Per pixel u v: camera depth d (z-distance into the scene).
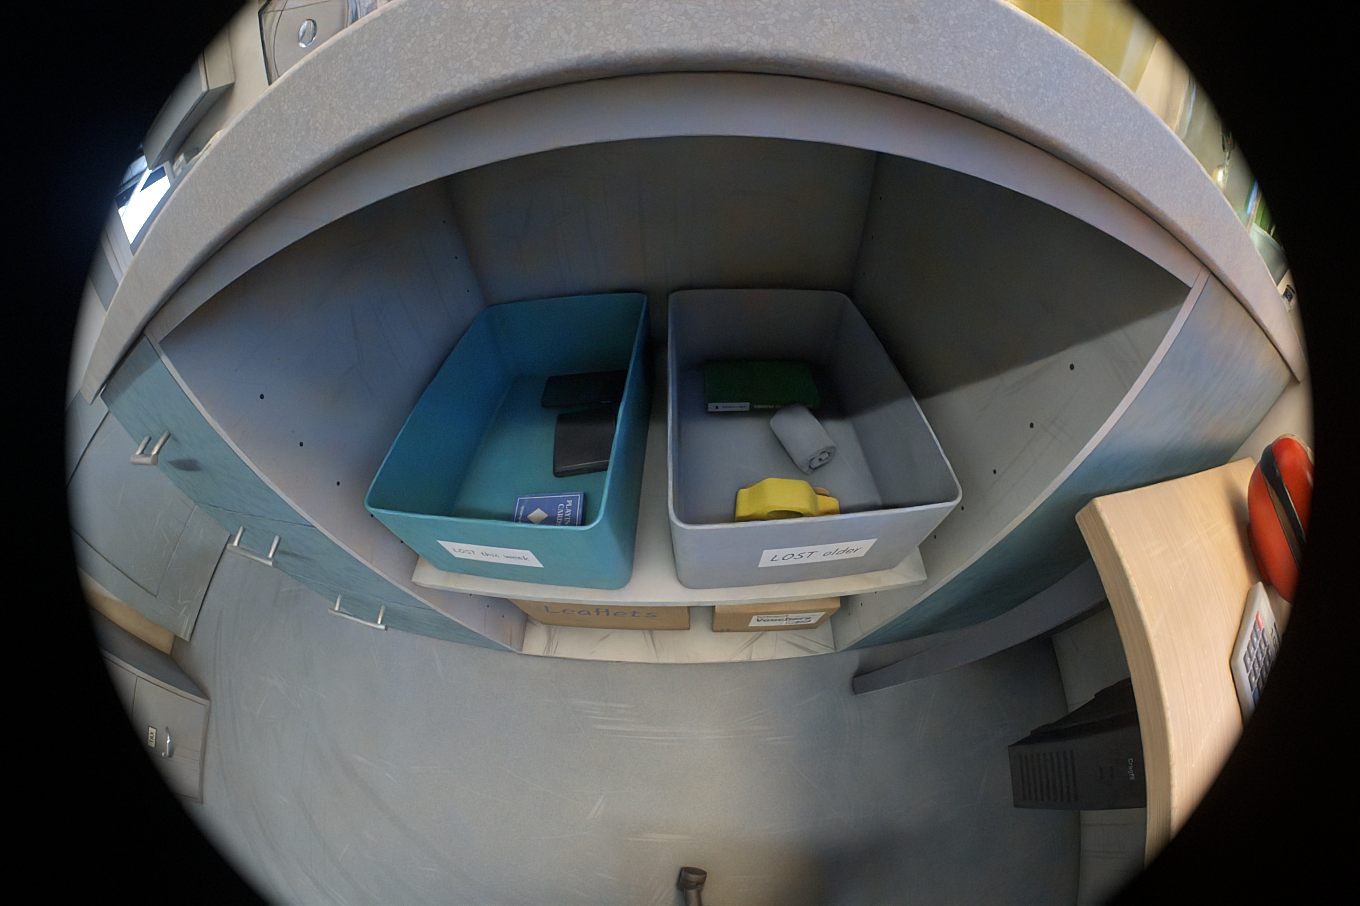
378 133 0.052
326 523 0.272
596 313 0.556
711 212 0.510
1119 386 0.145
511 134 0.074
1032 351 0.229
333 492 0.286
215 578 0.756
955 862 0.374
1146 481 0.232
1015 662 0.672
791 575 0.379
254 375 0.186
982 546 0.298
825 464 0.502
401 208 0.351
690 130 0.078
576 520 0.435
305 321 0.240
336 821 0.382
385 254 0.342
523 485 0.491
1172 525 0.149
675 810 0.556
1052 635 0.640
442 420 0.444
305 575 0.447
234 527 0.323
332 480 0.286
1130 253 0.115
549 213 0.498
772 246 0.551
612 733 0.669
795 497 0.398
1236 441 0.182
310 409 0.257
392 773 0.528
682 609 0.602
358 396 0.327
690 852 0.490
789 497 0.399
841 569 0.378
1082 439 0.182
